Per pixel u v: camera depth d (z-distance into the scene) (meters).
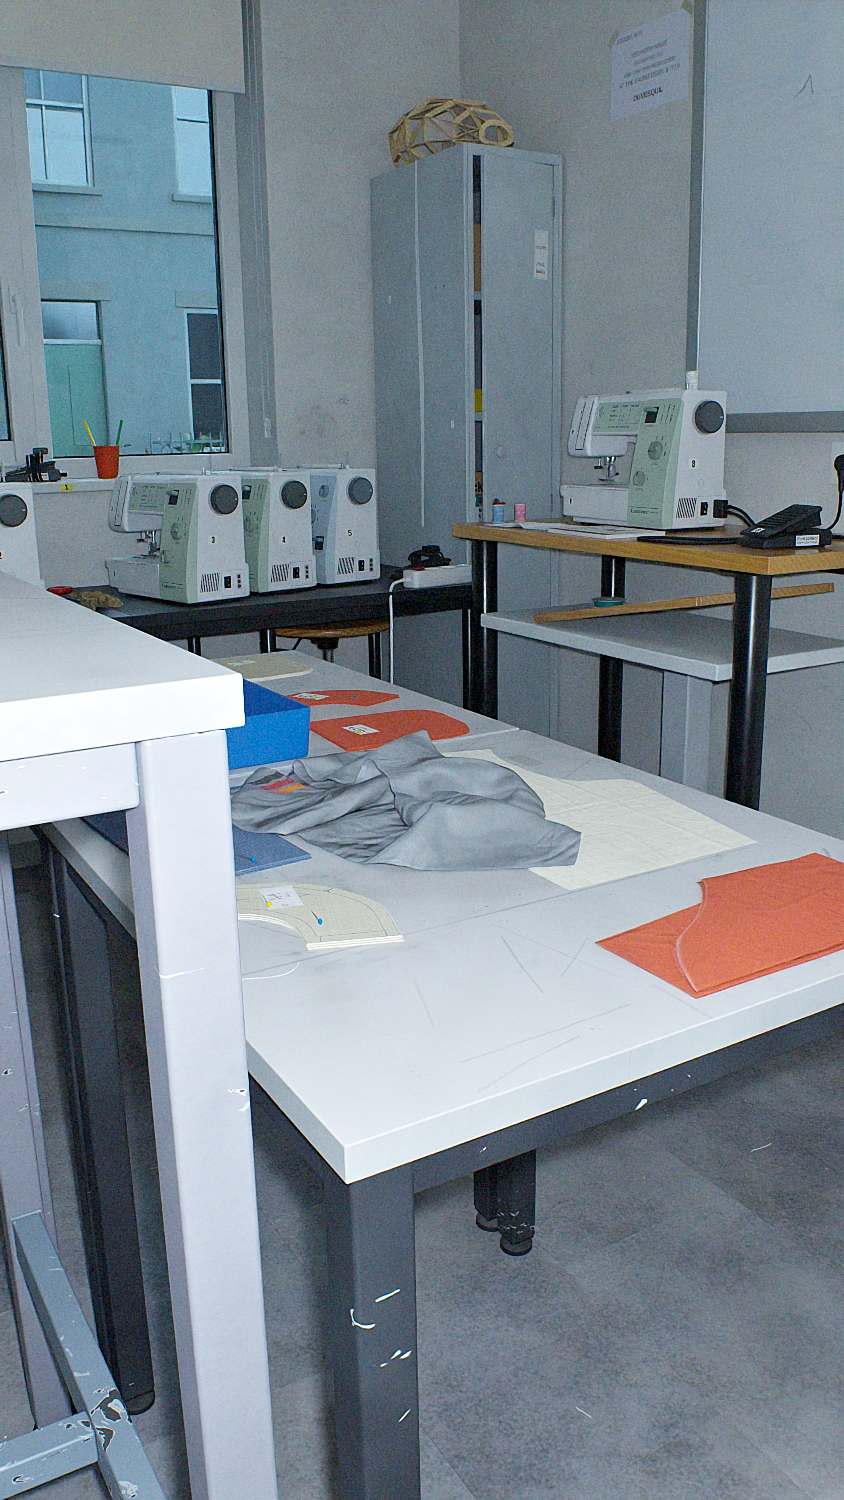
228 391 3.373
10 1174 1.213
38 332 3.067
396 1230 0.654
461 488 3.037
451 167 2.865
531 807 1.141
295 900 0.934
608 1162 1.826
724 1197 1.734
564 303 3.052
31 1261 1.160
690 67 2.551
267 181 3.090
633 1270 1.584
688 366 2.648
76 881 1.137
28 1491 1.246
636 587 2.972
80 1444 0.952
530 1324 1.489
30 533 2.420
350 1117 0.642
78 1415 0.974
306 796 1.179
